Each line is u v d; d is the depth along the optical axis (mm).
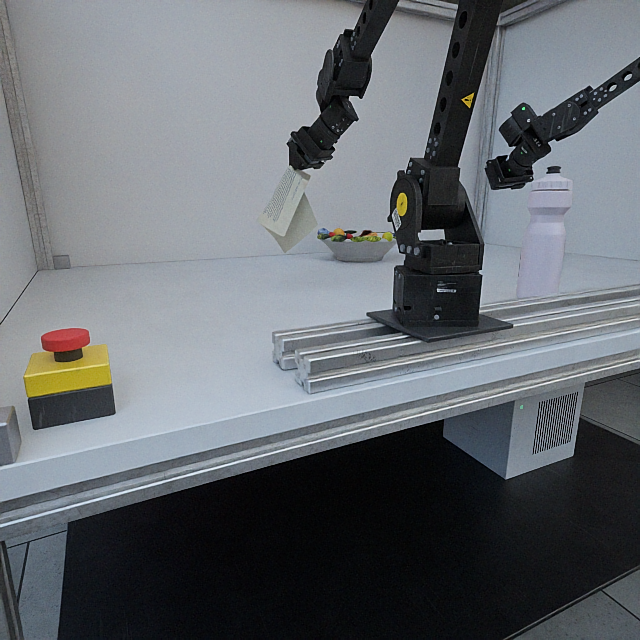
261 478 1327
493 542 1088
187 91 1390
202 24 1366
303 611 910
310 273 1255
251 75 1459
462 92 519
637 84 1407
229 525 1141
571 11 1562
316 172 1633
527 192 1787
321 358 484
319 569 1008
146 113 1356
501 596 946
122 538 1104
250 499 1237
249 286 1076
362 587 963
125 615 907
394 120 1721
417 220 567
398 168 1779
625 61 1430
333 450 1470
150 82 1342
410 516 1171
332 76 808
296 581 978
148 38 1315
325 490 1273
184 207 1465
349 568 1011
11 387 513
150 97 1351
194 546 1076
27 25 1196
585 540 1099
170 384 517
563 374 690
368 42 752
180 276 1210
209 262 1464
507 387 641
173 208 1451
